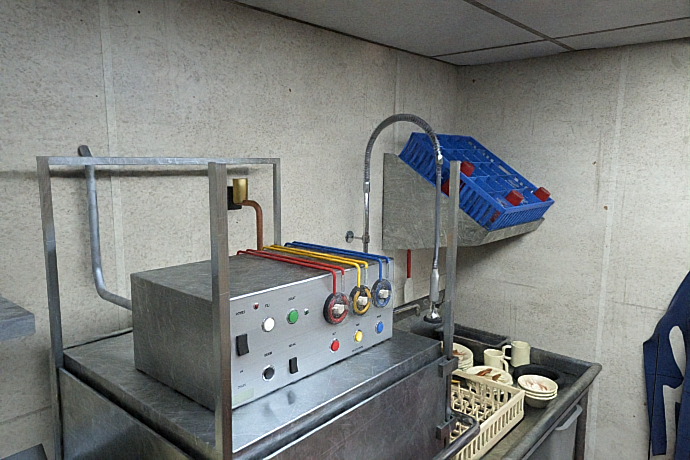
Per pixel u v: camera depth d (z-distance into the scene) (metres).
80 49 1.196
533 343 2.396
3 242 1.120
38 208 1.163
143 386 0.969
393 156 2.082
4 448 1.167
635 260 2.080
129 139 1.301
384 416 1.028
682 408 1.915
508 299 2.454
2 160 1.103
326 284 1.026
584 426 2.191
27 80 1.123
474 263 2.552
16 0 1.095
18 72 1.109
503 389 1.880
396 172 2.081
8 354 1.151
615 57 2.053
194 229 1.470
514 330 2.451
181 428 0.827
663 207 1.998
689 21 1.698
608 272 2.151
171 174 1.398
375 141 2.066
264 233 1.671
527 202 2.066
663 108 1.966
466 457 1.524
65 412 1.123
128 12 1.269
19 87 1.113
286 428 0.839
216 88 1.478
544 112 2.252
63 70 1.173
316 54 1.766
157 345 0.979
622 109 2.053
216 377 0.709
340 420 0.920
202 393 0.889
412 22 1.667
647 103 1.998
